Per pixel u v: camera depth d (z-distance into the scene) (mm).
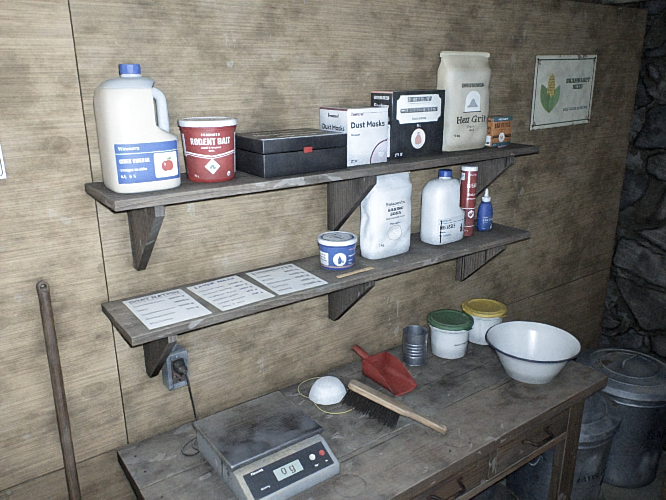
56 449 1444
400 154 1664
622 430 2552
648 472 2629
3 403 1343
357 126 1531
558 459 1973
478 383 1851
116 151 1180
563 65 2292
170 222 1478
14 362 1335
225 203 1558
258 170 1390
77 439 1471
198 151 1306
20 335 1329
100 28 1274
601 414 2291
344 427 1628
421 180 1979
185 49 1395
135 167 1197
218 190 1274
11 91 1203
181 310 1372
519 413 1689
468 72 1764
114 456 1543
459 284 2239
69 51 1249
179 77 1403
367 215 1708
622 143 2708
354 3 1648
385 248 1733
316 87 1640
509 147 1899
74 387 1434
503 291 2425
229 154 1337
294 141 1397
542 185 2408
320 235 1672
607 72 2492
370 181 1571
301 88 1612
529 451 1803
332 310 1847
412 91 1634
